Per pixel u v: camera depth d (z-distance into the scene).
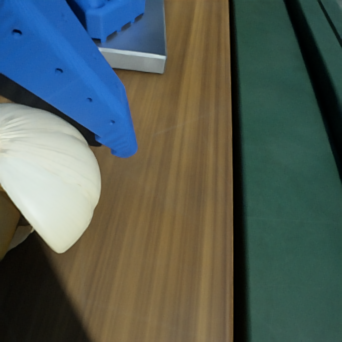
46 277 0.086
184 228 0.105
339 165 0.144
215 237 0.105
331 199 0.129
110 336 0.080
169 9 0.206
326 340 0.092
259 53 0.195
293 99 0.171
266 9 0.247
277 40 0.214
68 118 0.125
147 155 0.121
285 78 0.183
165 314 0.086
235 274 0.109
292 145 0.146
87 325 0.080
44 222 0.066
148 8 0.172
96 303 0.084
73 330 0.079
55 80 0.052
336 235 0.118
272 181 0.128
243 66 0.181
